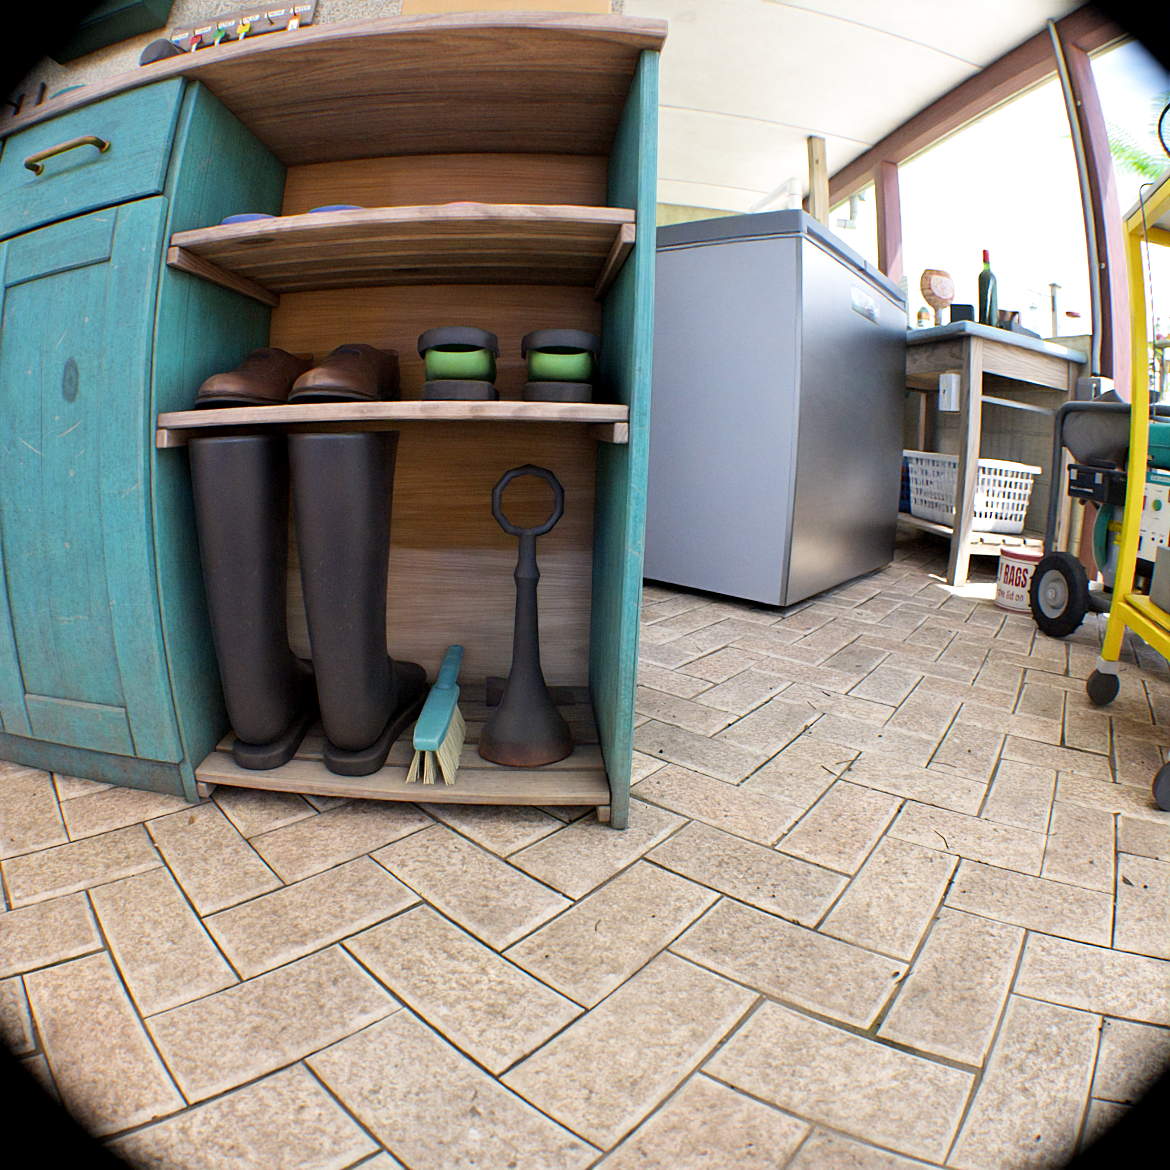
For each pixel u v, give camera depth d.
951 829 0.674
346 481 0.616
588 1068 0.379
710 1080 0.369
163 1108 0.266
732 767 0.852
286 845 0.615
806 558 1.622
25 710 0.592
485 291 0.877
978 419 1.888
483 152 0.825
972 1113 0.295
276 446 0.630
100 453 0.546
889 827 0.703
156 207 0.498
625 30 0.496
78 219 0.485
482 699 0.942
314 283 0.799
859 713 1.024
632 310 0.605
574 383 0.638
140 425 0.547
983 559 2.577
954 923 0.511
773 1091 0.351
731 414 1.594
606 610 0.788
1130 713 0.949
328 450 0.604
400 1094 0.337
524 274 0.807
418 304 0.872
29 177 0.458
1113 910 0.479
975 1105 0.301
